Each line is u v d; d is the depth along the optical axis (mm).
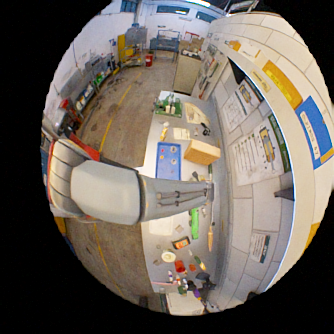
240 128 590
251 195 410
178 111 820
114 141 1335
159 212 118
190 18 2175
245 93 513
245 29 275
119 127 1465
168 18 2059
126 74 2154
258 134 418
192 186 220
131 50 2384
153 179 143
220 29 688
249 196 423
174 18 2120
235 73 502
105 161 520
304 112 60
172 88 2352
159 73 2557
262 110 384
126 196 84
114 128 1418
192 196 196
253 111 459
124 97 1765
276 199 236
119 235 742
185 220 530
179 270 280
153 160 633
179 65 1598
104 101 1529
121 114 1578
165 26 2616
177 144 702
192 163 716
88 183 53
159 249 378
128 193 87
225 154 751
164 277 236
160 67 2781
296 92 80
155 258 328
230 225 499
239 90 575
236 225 444
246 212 405
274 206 233
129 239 787
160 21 2168
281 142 260
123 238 748
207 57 1183
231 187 609
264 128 373
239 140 586
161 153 668
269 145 337
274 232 162
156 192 124
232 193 588
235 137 639
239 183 530
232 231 460
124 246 673
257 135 426
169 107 757
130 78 2108
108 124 1391
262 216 282
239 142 585
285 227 113
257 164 409
